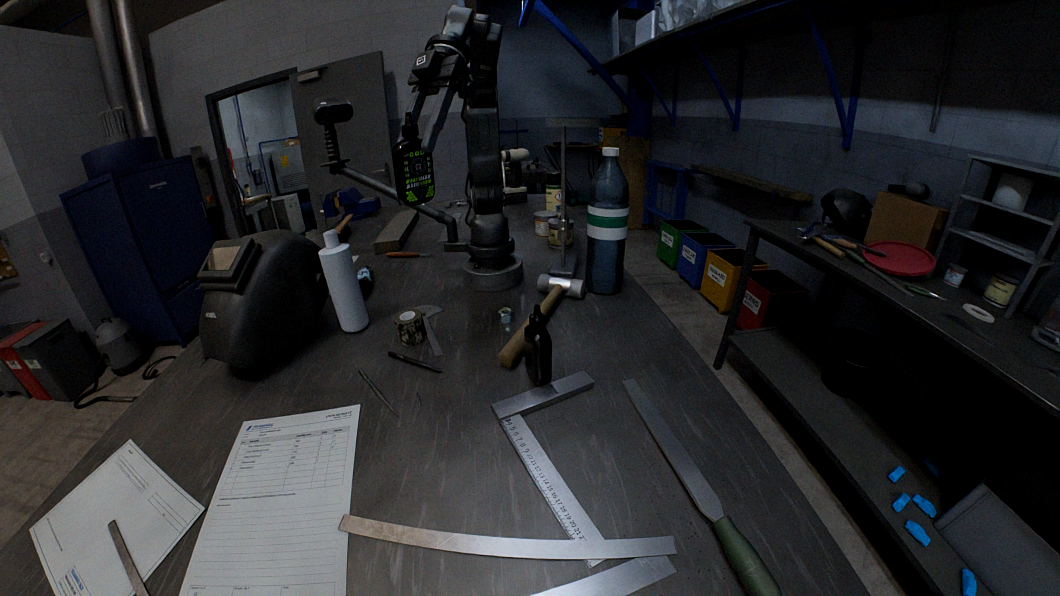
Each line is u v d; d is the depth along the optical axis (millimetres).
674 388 488
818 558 235
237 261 465
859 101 1222
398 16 2148
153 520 258
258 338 494
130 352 1800
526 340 496
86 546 199
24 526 182
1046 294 524
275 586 234
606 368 539
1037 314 558
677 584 248
